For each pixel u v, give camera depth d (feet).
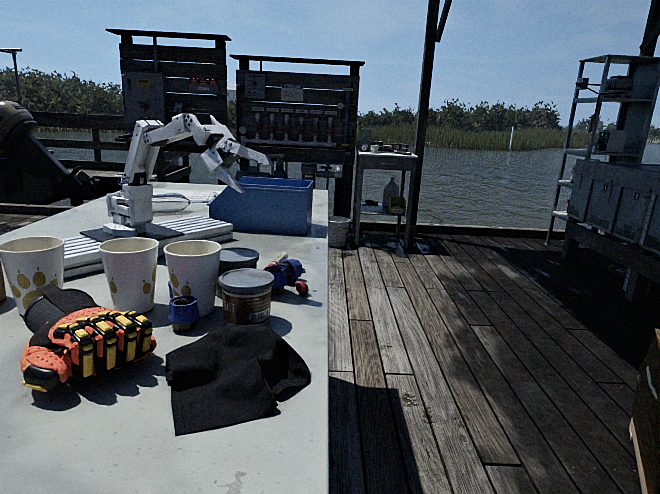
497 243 15.243
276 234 4.101
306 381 1.878
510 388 7.077
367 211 14.077
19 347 2.041
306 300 2.705
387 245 14.352
